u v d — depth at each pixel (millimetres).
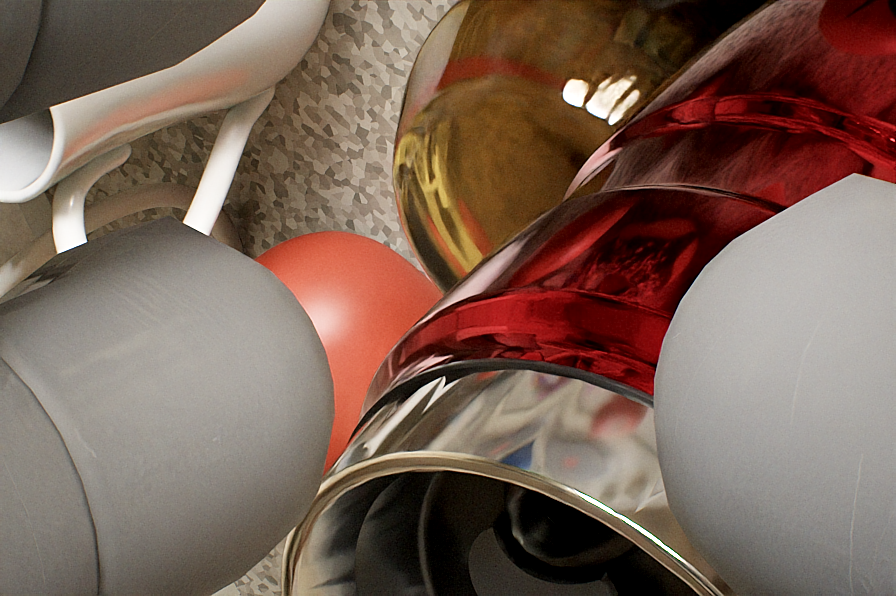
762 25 301
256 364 114
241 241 560
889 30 288
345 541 264
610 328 243
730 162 269
